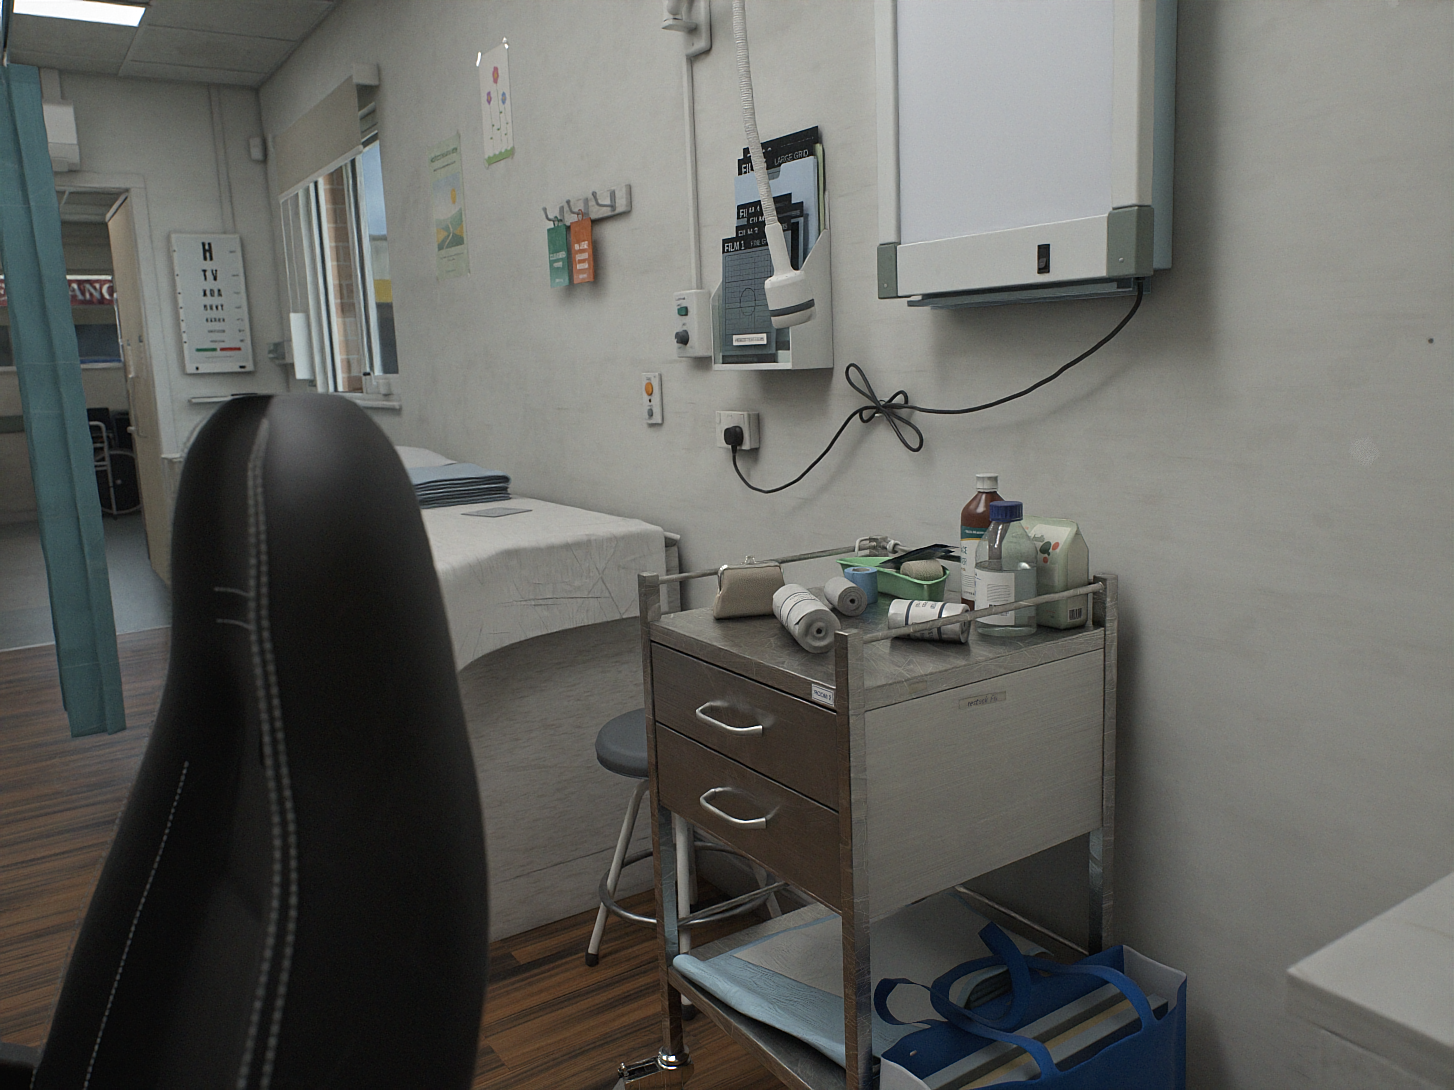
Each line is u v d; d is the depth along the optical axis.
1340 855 1.366
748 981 1.718
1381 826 1.320
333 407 0.580
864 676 1.364
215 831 0.783
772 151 2.092
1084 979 1.577
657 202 2.508
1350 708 1.334
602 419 2.862
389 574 0.520
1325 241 1.291
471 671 2.334
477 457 3.633
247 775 0.746
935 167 1.639
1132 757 1.608
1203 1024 1.563
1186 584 1.499
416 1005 0.468
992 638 1.514
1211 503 1.453
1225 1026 1.533
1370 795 1.327
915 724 1.367
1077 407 1.613
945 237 1.640
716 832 1.600
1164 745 1.560
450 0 3.353
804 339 2.017
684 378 2.504
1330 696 1.352
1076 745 1.542
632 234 2.618
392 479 0.560
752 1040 1.587
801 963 1.768
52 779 3.532
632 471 2.762
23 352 3.087
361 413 0.601
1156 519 1.526
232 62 5.037
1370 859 1.336
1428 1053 0.545
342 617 0.502
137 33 4.534
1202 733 1.507
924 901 1.816
